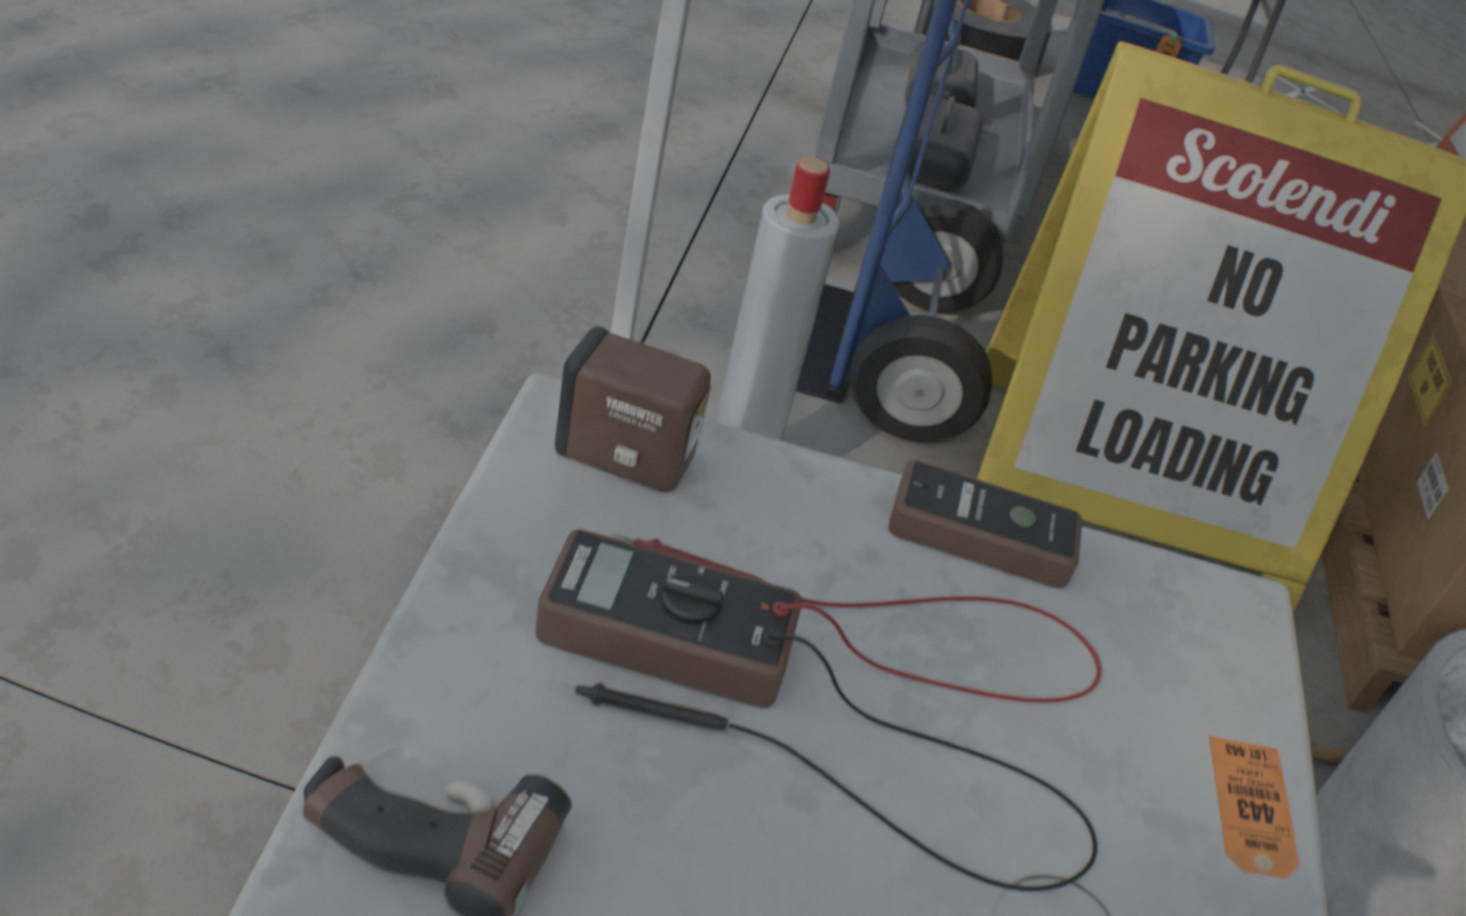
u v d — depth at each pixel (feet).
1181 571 3.527
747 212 9.345
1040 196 10.423
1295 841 2.863
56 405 6.597
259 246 8.000
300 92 9.600
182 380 6.934
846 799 2.767
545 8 11.522
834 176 8.628
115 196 8.153
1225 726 3.112
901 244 8.383
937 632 3.191
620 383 3.215
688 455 3.392
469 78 10.211
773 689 2.864
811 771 2.808
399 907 2.382
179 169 8.520
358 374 7.243
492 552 3.126
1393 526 6.976
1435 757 4.856
